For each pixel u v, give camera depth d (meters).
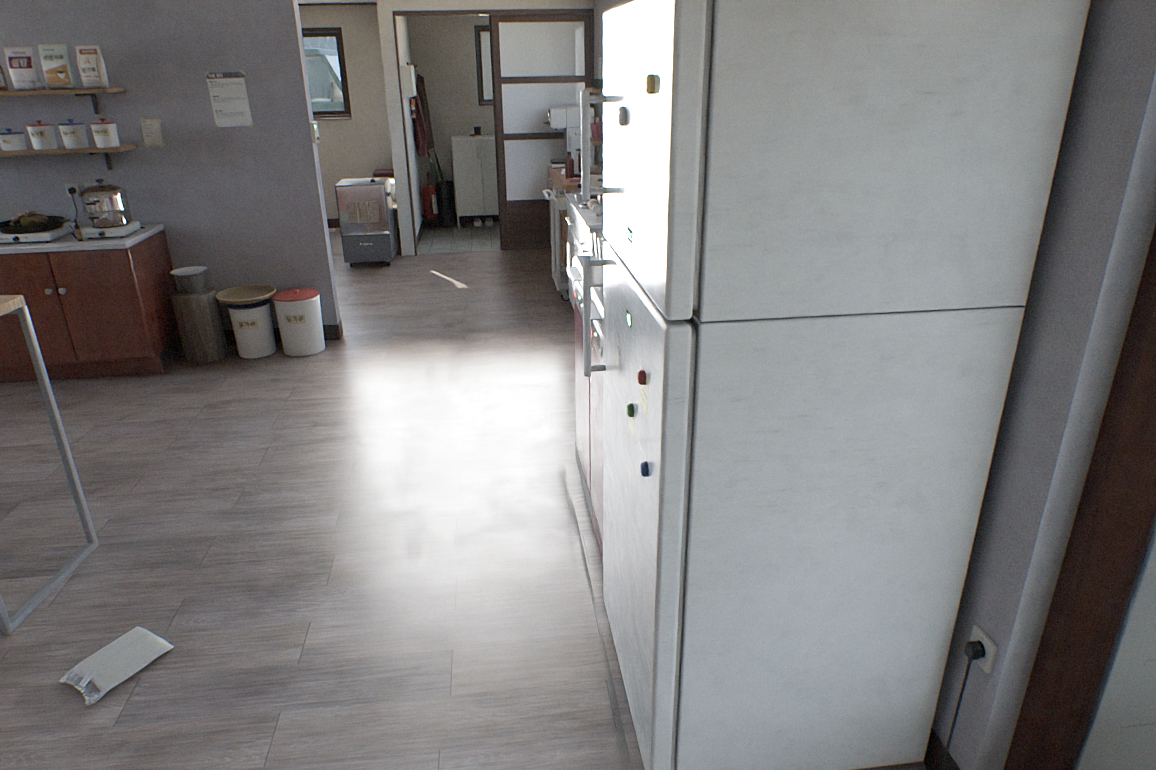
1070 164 1.351
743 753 1.811
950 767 1.826
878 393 1.477
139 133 4.431
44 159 4.424
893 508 1.587
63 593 2.621
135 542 2.902
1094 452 1.425
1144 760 1.820
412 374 4.447
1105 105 1.266
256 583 2.661
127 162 4.483
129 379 4.443
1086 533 1.456
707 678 1.706
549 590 2.603
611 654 2.316
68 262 4.149
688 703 1.729
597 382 2.548
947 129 1.295
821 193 1.313
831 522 1.582
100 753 2.000
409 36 7.902
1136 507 1.436
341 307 5.710
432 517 3.036
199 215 4.643
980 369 1.483
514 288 6.118
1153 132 1.203
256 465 3.455
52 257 4.129
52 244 4.138
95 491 3.259
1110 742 1.779
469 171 8.142
